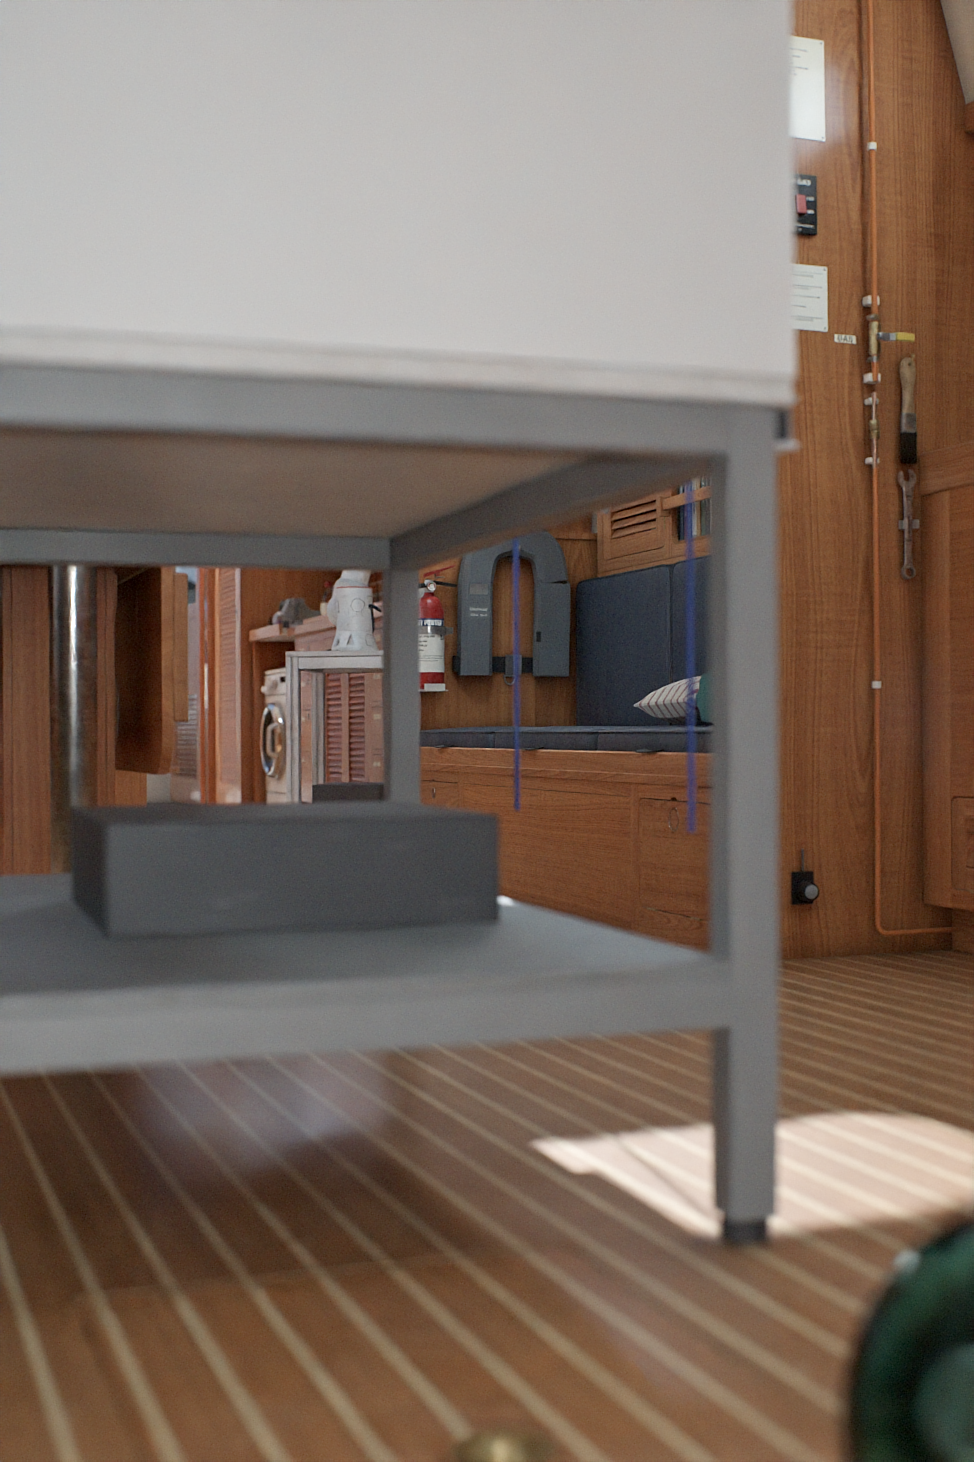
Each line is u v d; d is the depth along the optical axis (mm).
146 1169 1690
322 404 1319
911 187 3301
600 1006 1390
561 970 1381
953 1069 2161
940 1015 2568
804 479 3219
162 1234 1470
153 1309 1277
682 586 4509
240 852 1646
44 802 3014
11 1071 1249
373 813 1767
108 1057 1270
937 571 3255
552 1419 1069
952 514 3210
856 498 3257
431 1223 1502
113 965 1420
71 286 1245
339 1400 1102
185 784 9889
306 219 1299
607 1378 1138
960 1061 2212
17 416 1249
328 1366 1162
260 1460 1009
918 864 3305
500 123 1346
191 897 1632
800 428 3216
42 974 1367
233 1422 1065
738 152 1410
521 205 1352
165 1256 1407
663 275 1389
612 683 4910
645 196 1384
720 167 1405
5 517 2157
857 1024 2499
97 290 1251
